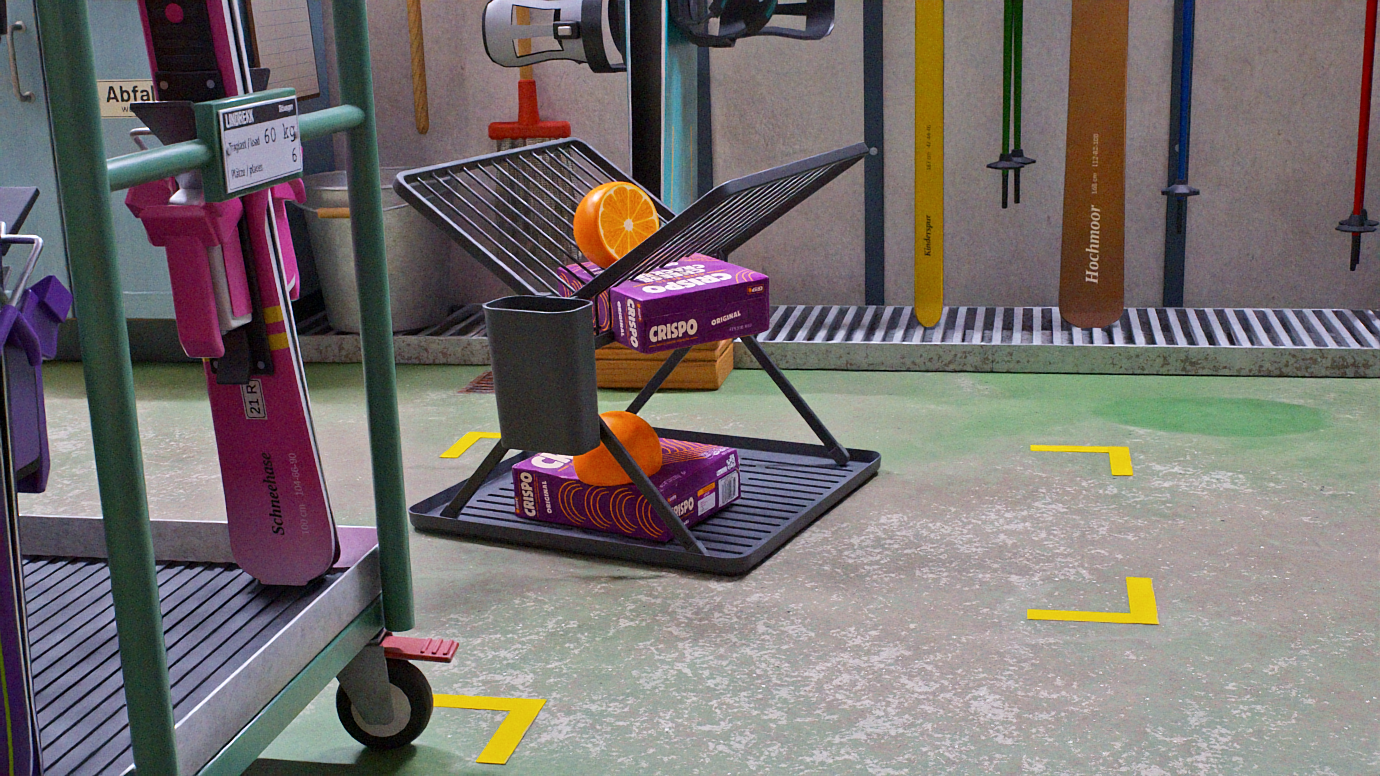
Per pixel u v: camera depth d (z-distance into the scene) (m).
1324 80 2.674
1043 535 1.844
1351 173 2.701
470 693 1.493
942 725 1.401
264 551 1.359
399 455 1.321
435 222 1.813
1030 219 2.819
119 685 1.178
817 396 2.456
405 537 1.337
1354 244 2.612
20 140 2.709
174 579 1.387
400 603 1.344
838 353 2.599
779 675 1.509
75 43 0.871
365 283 1.278
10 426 0.970
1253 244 2.759
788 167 1.792
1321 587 1.670
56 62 0.871
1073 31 2.561
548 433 1.737
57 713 1.136
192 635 1.268
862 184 2.859
